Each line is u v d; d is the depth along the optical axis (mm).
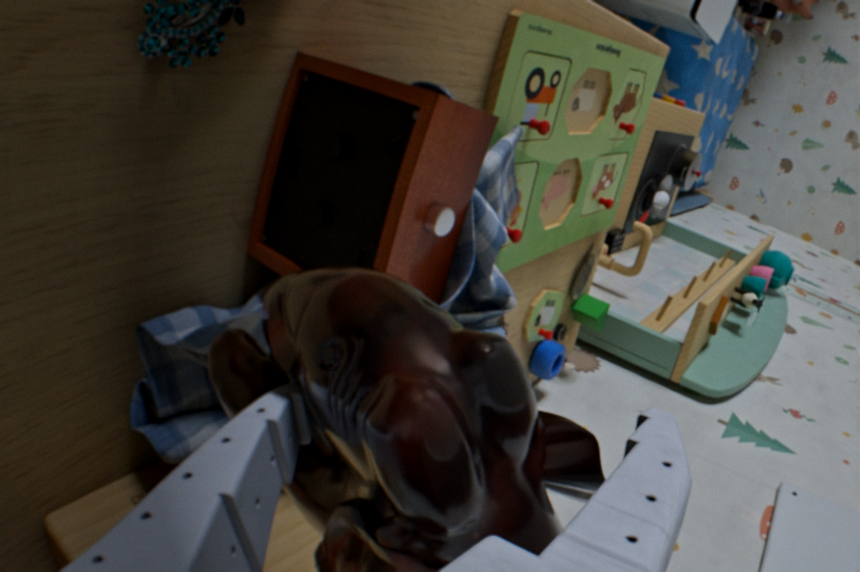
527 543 87
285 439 72
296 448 78
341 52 202
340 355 70
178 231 152
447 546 77
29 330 88
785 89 2277
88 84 86
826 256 2347
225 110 153
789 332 1252
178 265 157
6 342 79
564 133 451
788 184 2416
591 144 513
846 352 1282
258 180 187
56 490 106
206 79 137
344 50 203
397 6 220
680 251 1403
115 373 134
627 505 77
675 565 504
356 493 83
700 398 821
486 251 317
